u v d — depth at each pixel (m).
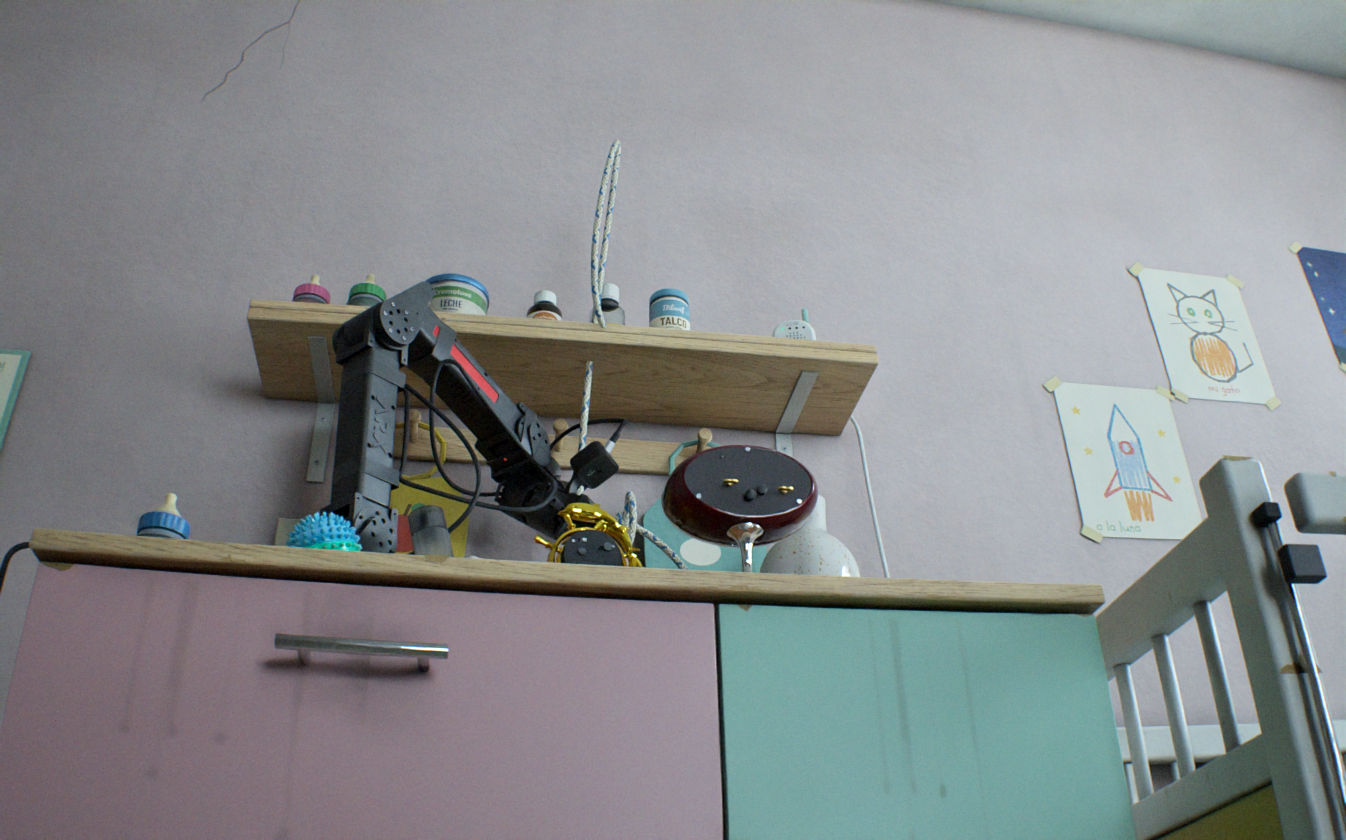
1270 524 0.908
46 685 0.876
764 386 1.630
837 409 1.683
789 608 1.020
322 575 0.966
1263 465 1.848
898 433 1.765
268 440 1.594
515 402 1.651
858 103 2.159
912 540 1.668
